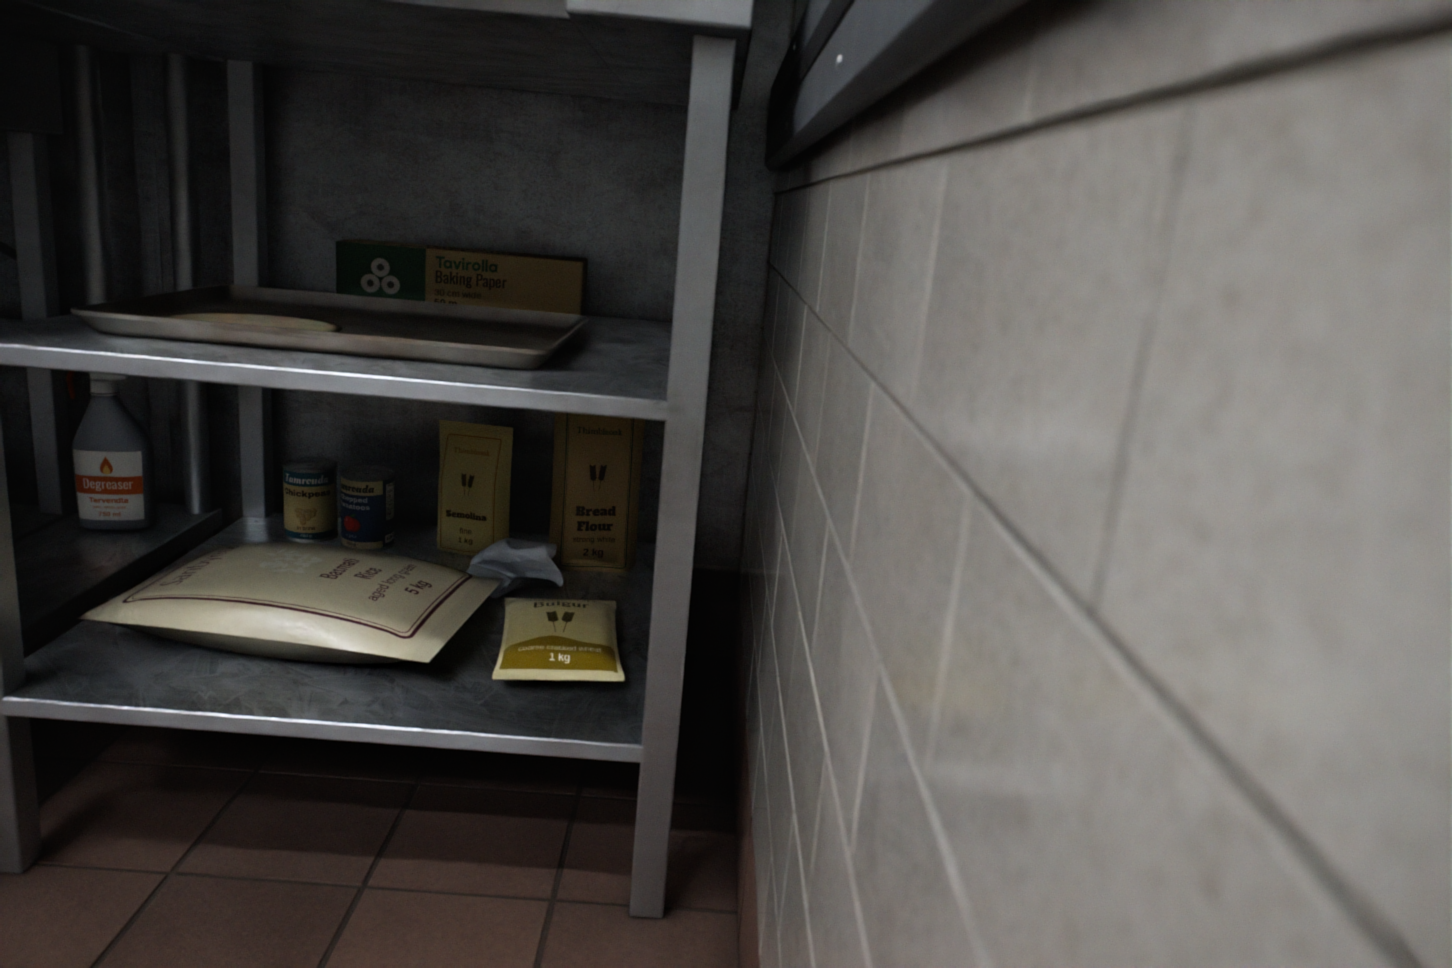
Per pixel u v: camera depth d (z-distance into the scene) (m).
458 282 1.396
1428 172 0.118
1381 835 0.116
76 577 1.302
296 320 1.171
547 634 1.159
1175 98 0.191
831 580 0.584
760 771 0.953
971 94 0.342
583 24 0.860
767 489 1.173
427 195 1.524
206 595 1.123
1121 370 0.200
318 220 1.532
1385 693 0.118
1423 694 0.112
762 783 0.922
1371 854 0.118
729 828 1.246
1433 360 0.114
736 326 1.578
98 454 1.437
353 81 1.482
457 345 0.994
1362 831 0.120
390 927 1.029
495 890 1.098
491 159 1.512
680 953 1.030
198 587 1.137
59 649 1.111
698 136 0.875
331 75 1.480
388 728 1.016
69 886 1.045
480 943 1.019
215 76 1.479
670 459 0.948
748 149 1.512
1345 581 0.127
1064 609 0.220
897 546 0.405
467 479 1.480
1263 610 0.144
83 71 1.411
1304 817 0.131
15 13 1.127
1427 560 0.113
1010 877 0.240
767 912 0.783
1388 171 0.125
